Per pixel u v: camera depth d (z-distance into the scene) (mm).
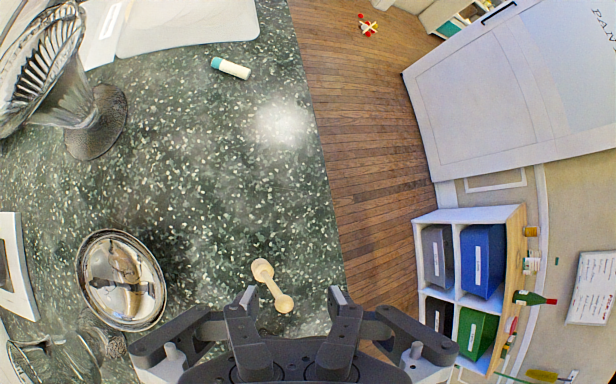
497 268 1061
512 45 706
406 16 1943
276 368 59
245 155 234
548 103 618
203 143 219
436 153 1509
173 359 59
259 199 233
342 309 109
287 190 245
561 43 390
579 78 368
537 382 430
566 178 613
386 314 98
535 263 650
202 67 226
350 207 1315
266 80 253
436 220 1255
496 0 1369
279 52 264
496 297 919
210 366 56
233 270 214
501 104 926
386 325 93
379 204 1394
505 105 901
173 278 191
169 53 212
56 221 142
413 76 1541
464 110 1200
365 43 1576
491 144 1060
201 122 221
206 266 205
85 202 162
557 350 417
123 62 189
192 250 202
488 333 1036
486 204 1201
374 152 1431
